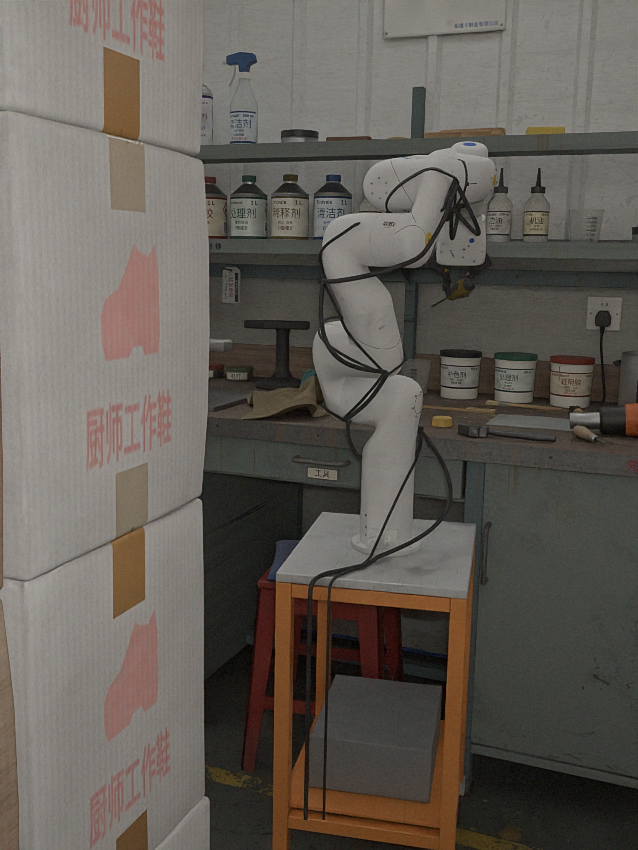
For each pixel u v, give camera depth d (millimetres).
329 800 1594
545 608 1872
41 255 603
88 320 656
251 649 2728
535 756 1938
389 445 1577
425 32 2456
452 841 1518
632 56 2295
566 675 1877
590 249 2142
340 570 1502
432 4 2438
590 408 2290
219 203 2575
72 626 674
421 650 2722
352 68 2568
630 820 1920
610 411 1896
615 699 1846
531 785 2042
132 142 691
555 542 1843
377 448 1585
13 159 572
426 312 2577
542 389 2457
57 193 613
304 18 2590
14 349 590
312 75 2614
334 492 2771
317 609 2001
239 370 2663
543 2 2353
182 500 814
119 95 674
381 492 1595
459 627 1454
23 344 593
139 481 739
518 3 2375
